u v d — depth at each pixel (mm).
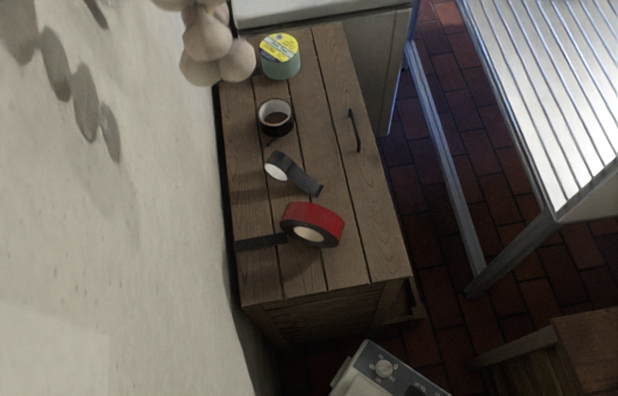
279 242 1034
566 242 1898
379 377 1212
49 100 369
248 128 1183
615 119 1153
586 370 941
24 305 291
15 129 315
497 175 2054
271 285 992
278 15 1396
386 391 1197
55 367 313
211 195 995
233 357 922
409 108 2243
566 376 1071
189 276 698
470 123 2187
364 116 1183
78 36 447
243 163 1135
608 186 875
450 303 1806
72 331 342
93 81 464
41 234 324
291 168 1065
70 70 417
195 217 807
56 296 329
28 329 291
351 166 1117
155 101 682
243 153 1149
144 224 540
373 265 1001
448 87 2291
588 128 1141
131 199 512
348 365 1239
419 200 2016
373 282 986
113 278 429
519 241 1268
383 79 1754
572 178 1081
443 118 2207
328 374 1708
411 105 2251
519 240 1262
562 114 1170
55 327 321
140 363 457
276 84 1245
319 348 1752
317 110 1199
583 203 941
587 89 1196
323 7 1398
